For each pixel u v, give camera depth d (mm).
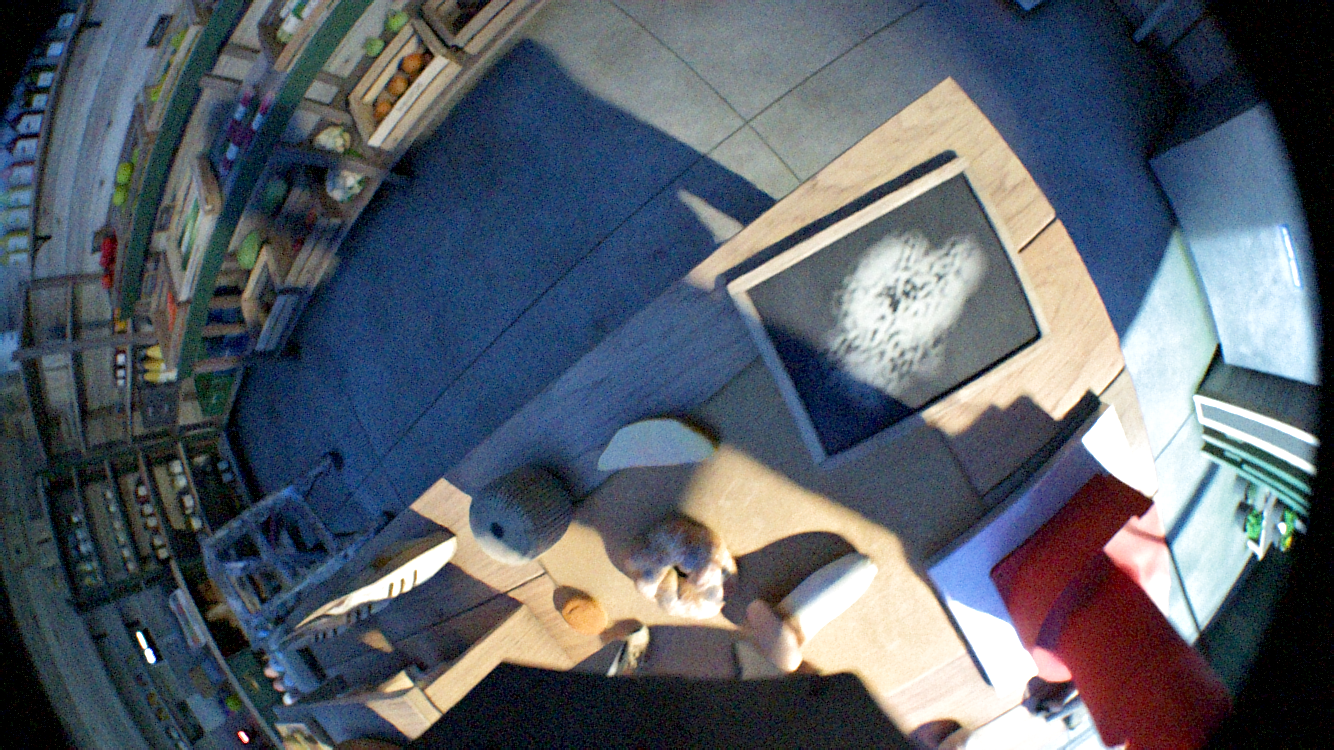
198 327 1146
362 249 1595
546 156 1279
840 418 322
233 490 2020
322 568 1335
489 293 1391
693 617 383
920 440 305
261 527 2031
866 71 946
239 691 1134
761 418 346
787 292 326
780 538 350
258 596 1761
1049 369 260
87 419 1259
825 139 1016
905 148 285
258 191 1574
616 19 1155
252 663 1304
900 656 319
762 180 1085
